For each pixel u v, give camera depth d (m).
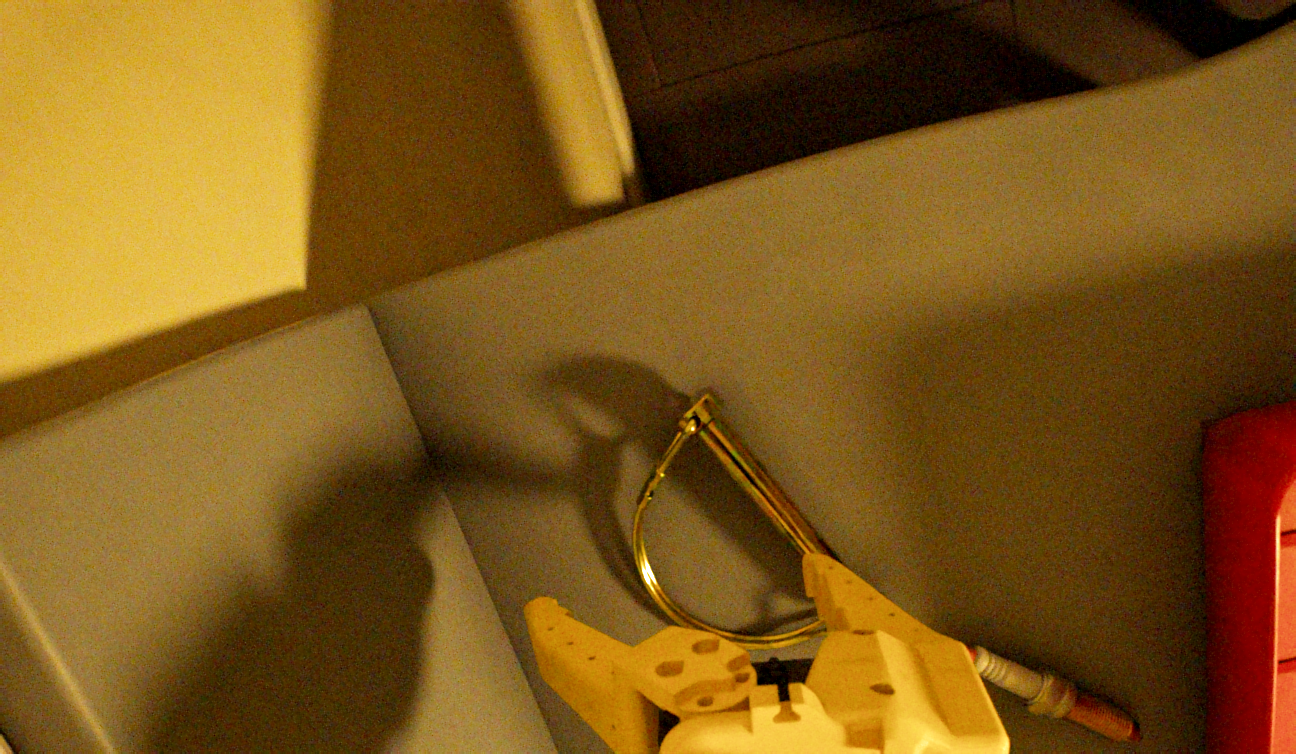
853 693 0.161
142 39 0.200
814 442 0.261
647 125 0.987
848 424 0.258
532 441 0.265
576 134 0.727
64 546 0.128
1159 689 0.295
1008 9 0.903
